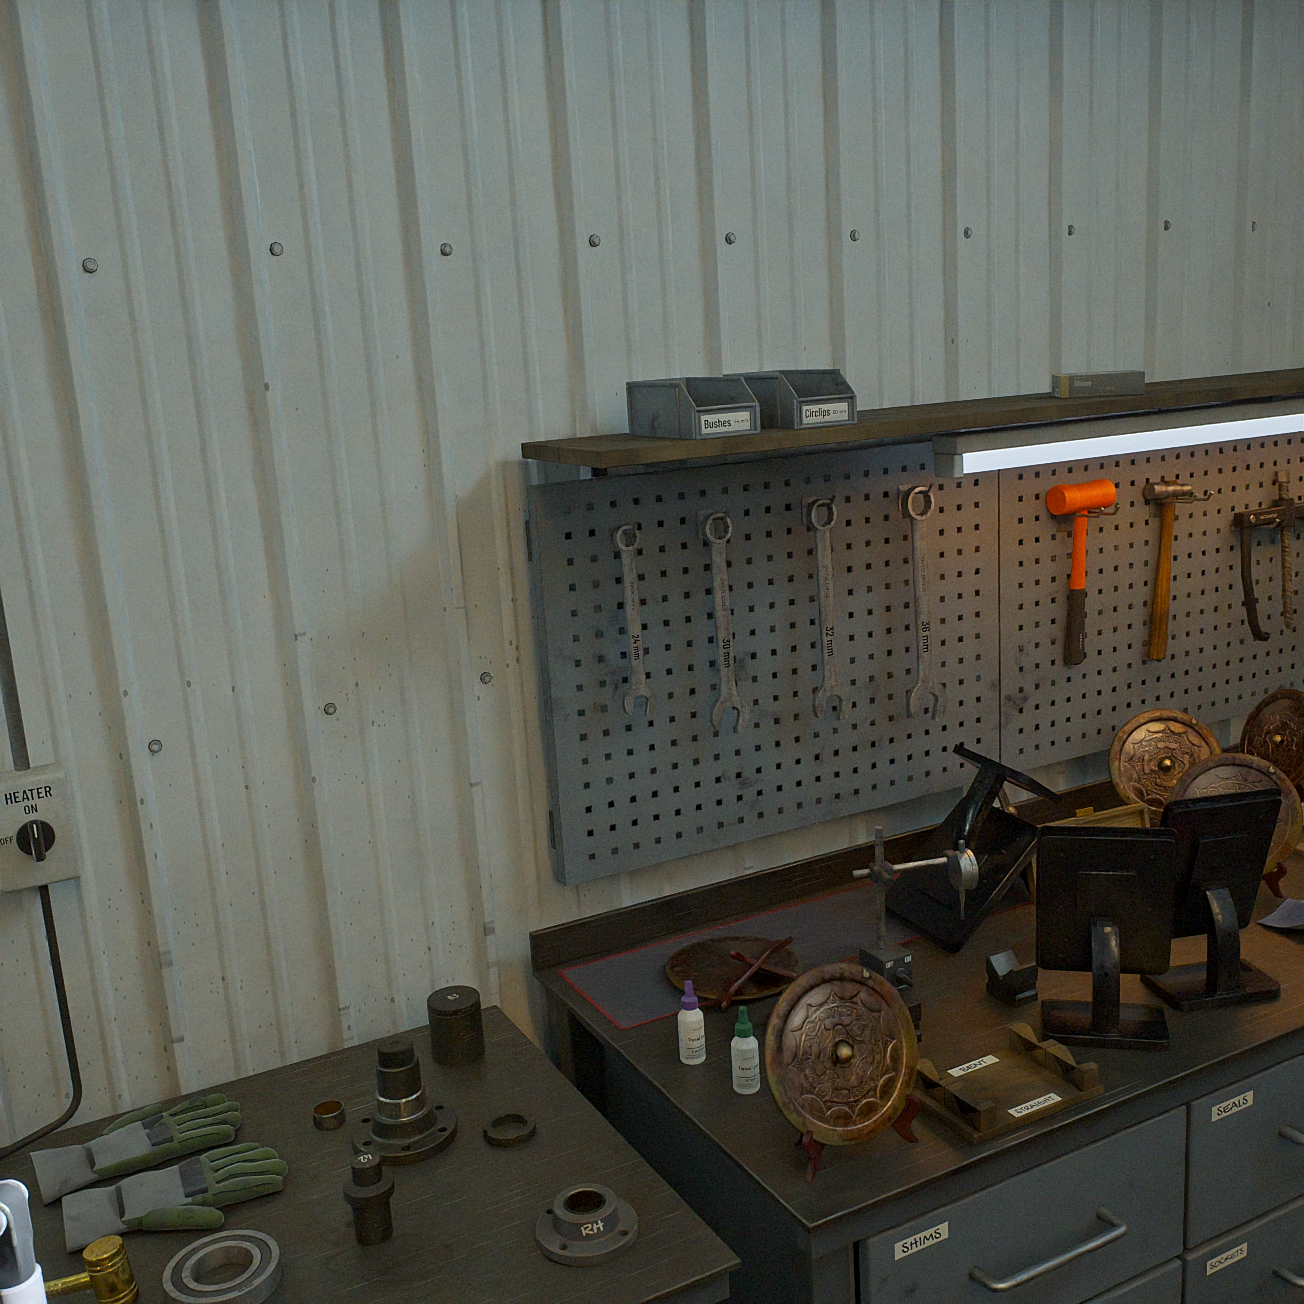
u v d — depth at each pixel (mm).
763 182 2114
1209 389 2235
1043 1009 1854
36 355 1689
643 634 2081
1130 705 2596
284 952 1965
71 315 1682
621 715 2086
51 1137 1794
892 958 1940
